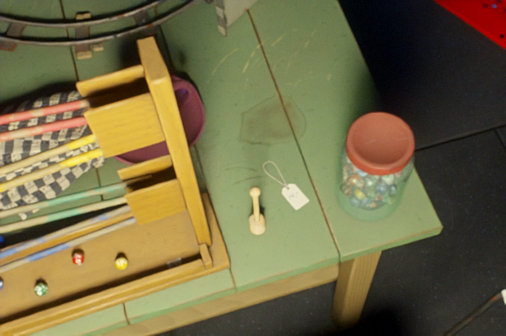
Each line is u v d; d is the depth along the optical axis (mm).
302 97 979
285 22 1047
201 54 1024
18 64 1027
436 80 1733
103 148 608
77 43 1028
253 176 921
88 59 1027
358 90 981
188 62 1018
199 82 1000
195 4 1071
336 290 1293
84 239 759
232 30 1044
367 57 1777
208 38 1038
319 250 866
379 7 1854
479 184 1588
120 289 816
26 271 854
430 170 1611
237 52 1023
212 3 1071
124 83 590
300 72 1001
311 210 893
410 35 1804
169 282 839
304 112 967
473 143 1641
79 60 1027
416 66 1756
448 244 1521
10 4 1084
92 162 918
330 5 1059
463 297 1463
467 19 1816
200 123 948
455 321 1439
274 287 1264
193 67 1013
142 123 594
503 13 1808
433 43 1788
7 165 630
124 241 868
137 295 835
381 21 1831
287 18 1050
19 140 915
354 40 1024
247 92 988
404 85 1730
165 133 608
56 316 812
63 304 811
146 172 728
